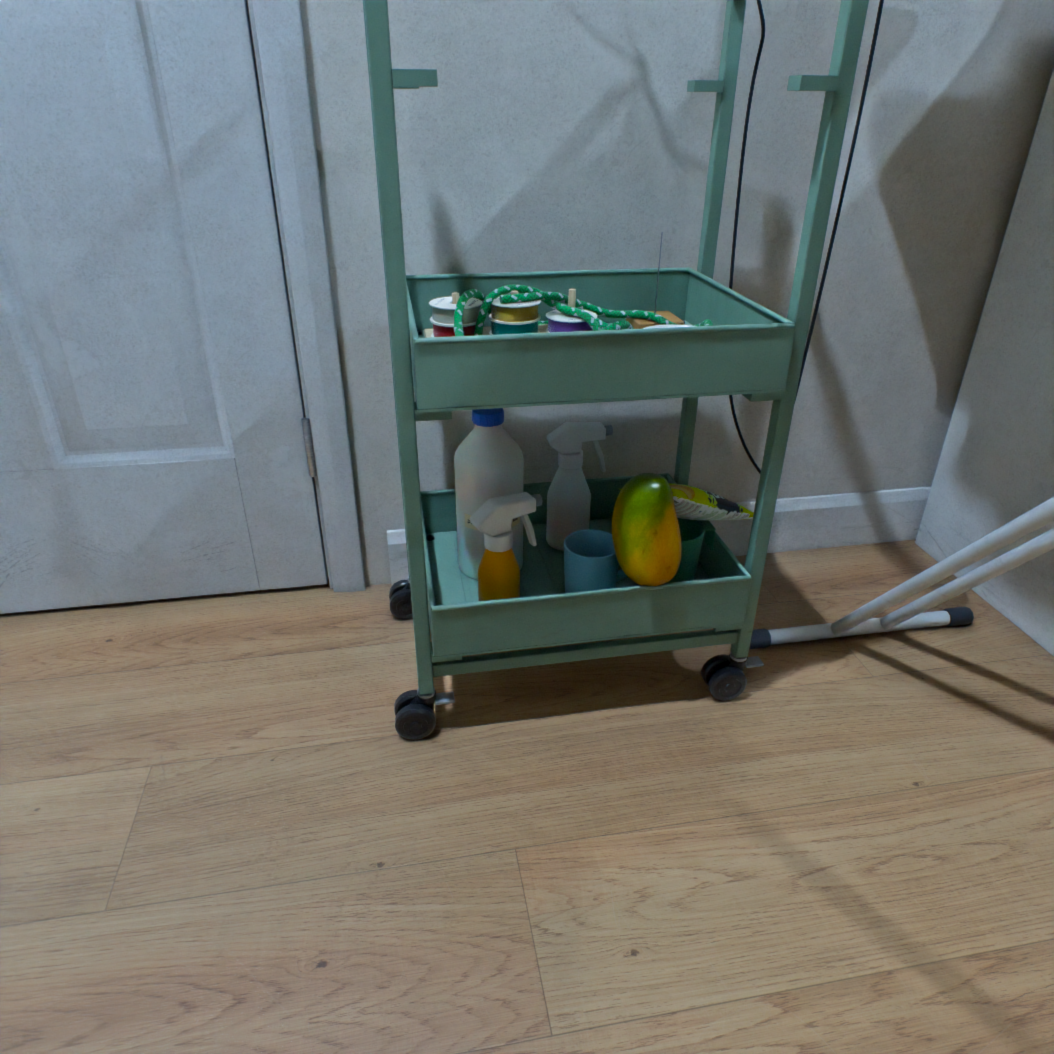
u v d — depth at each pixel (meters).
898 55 1.018
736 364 0.791
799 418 1.257
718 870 0.800
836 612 1.205
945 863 0.810
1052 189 1.052
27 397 1.027
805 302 0.784
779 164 1.057
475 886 0.782
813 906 0.765
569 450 1.050
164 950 0.721
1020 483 1.147
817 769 0.922
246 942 0.728
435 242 1.025
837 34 0.681
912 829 0.847
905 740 0.965
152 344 1.027
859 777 0.912
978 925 0.749
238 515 1.163
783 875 0.796
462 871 0.797
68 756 0.930
